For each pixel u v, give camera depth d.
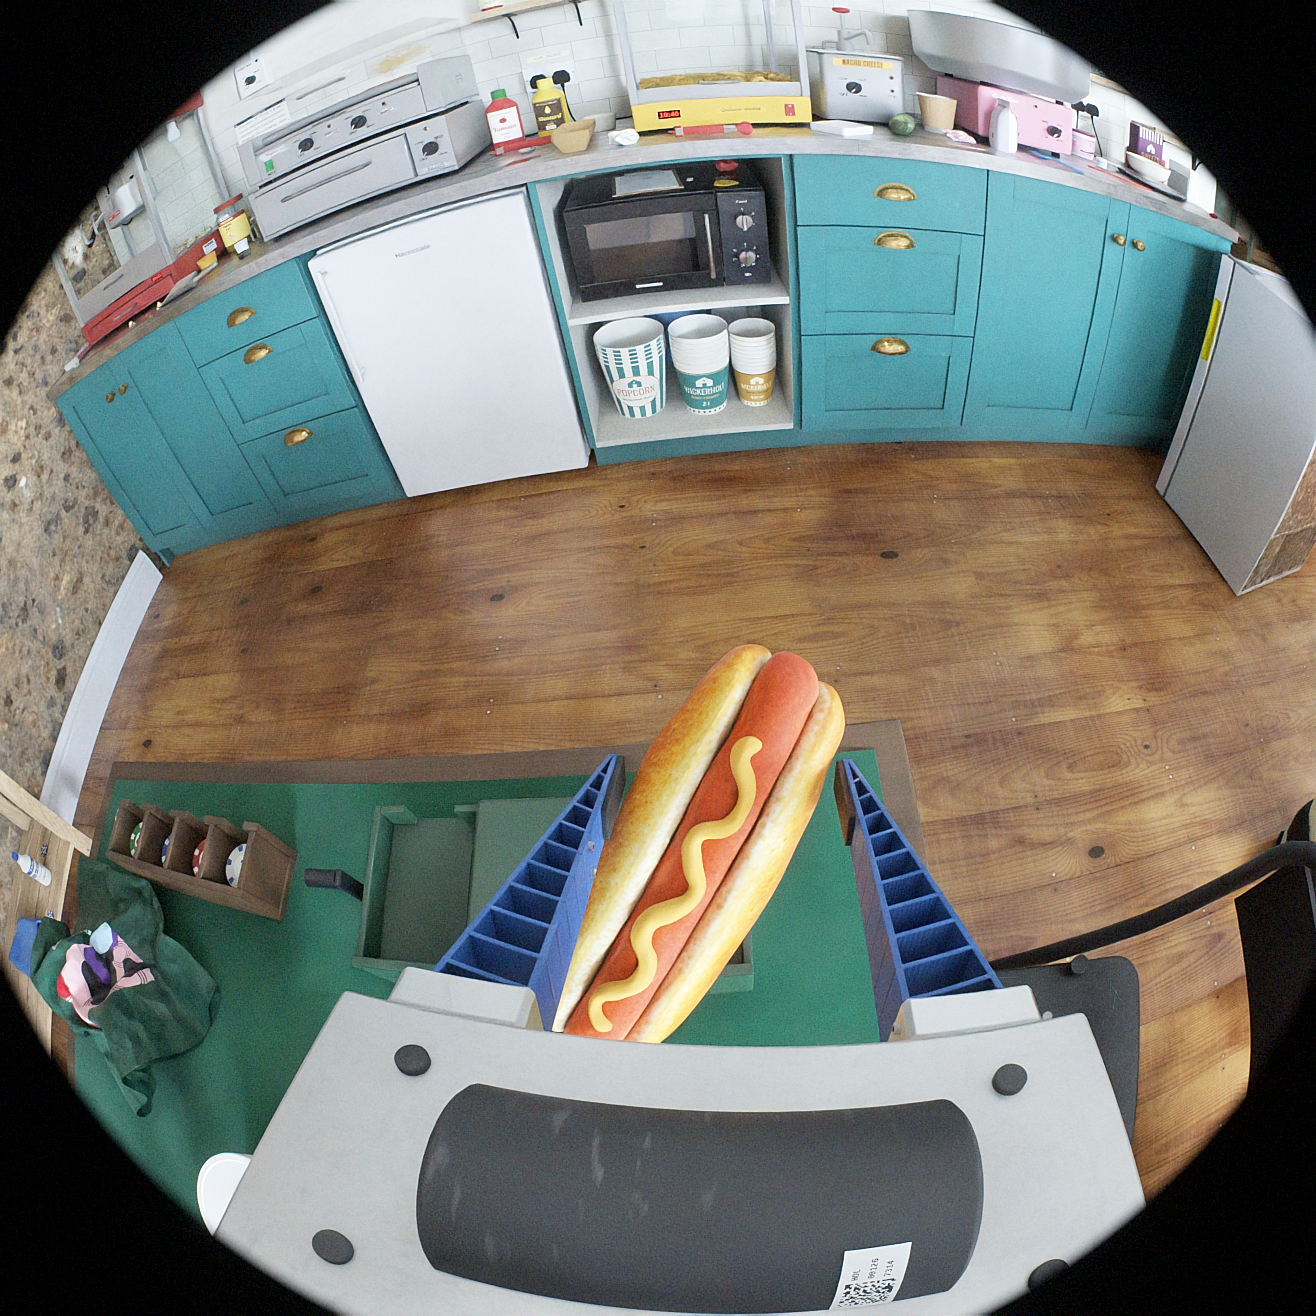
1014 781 1.170
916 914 0.143
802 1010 0.363
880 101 1.089
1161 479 1.528
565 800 0.386
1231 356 1.043
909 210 1.153
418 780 0.493
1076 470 1.657
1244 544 1.225
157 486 1.663
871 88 1.061
